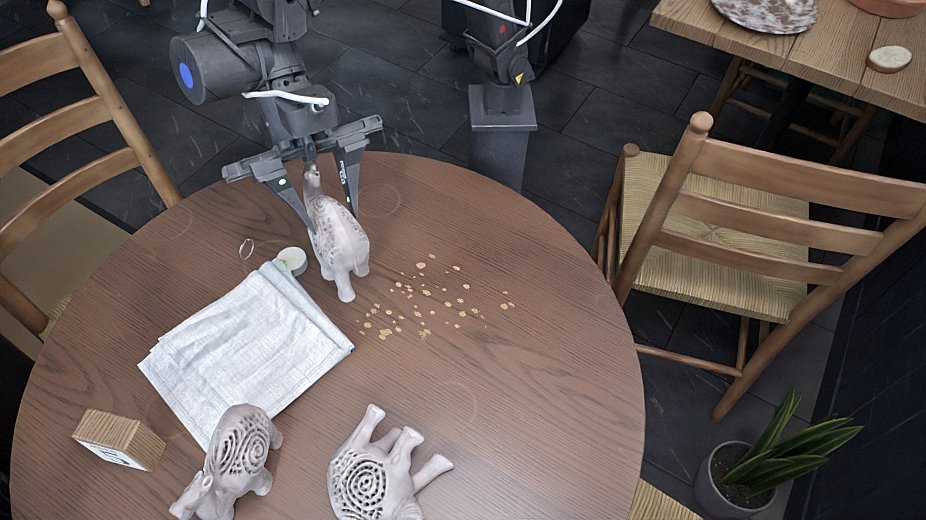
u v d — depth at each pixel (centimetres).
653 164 134.2
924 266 126.1
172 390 67.4
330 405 67.5
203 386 66.9
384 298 76.0
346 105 211.2
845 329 153.6
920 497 87.0
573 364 71.2
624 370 70.8
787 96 145.8
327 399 67.9
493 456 64.5
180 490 61.6
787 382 151.9
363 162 90.1
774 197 129.4
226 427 54.8
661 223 97.5
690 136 79.3
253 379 67.2
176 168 191.5
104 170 107.7
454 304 75.7
